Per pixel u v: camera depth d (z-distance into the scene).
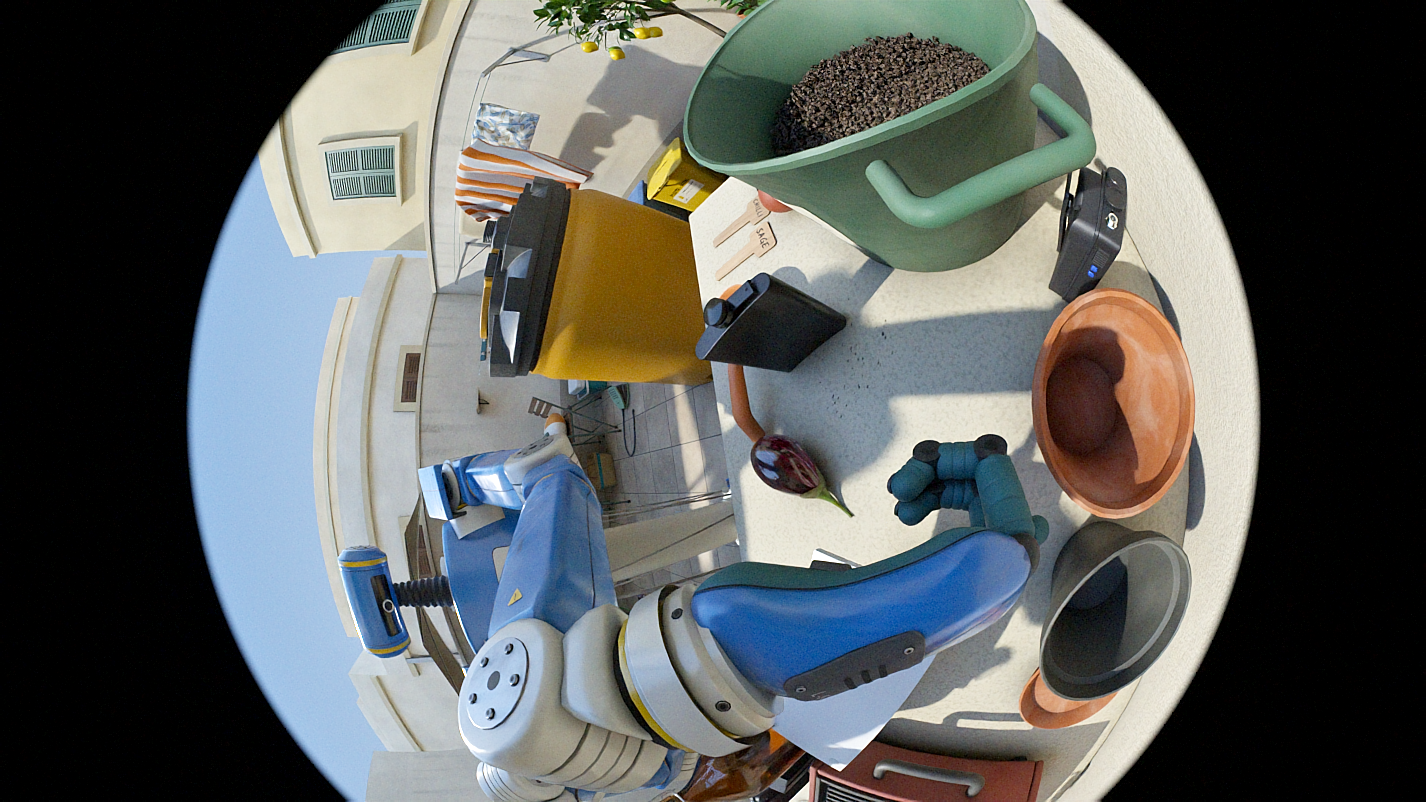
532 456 0.298
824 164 0.099
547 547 0.143
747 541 0.401
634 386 2.530
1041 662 0.072
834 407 0.305
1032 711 0.086
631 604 2.885
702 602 0.075
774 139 0.201
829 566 0.084
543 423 2.875
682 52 0.819
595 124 1.208
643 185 1.667
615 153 1.493
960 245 0.154
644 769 0.061
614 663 0.069
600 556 0.186
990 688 0.141
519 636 0.080
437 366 2.140
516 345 0.924
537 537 0.158
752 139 0.191
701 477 1.862
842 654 0.059
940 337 0.219
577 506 0.214
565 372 1.200
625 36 0.517
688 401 1.946
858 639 0.060
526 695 0.054
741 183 0.390
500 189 1.118
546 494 0.220
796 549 0.340
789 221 0.332
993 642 0.157
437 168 0.949
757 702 0.057
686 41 0.745
